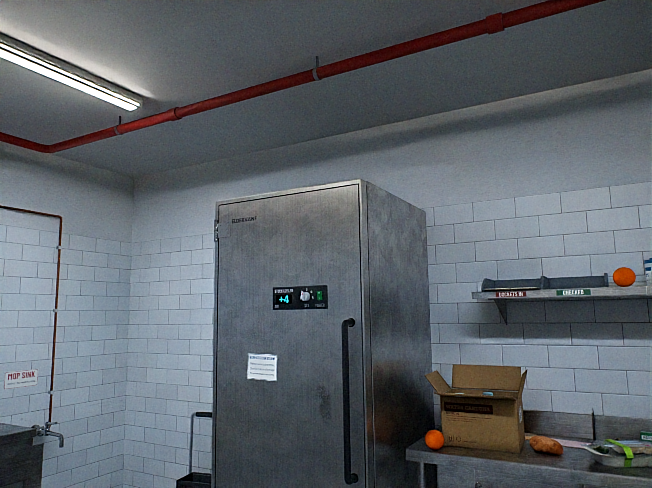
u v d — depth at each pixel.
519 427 2.012
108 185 3.635
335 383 1.928
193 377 3.331
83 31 1.874
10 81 2.261
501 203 2.477
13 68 2.144
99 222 3.546
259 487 2.045
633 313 2.157
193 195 3.512
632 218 2.197
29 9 1.737
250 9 1.754
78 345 3.335
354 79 2.287
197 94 2.419
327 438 1.919
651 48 2.051
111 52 2.026
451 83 2.340
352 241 1.959
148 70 2.177
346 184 2.000
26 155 3.132
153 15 1.781
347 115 2.699
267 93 2.192
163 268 3.579
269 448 2.042
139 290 3.675
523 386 2.147
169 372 3.441
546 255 2.351
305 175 3.067
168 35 1.909
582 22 1.860
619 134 2.257
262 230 2.180
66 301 3.286
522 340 2.362
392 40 1.965
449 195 2.611
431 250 2.626
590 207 2.282
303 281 2.049
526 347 2.350
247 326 2.163
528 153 2.441
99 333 3.477
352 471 1.855
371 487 1.842
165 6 1.730
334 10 1.766
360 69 2.194
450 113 2.657
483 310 2.464
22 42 1.943
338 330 1.946
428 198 2.665
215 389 2.212
